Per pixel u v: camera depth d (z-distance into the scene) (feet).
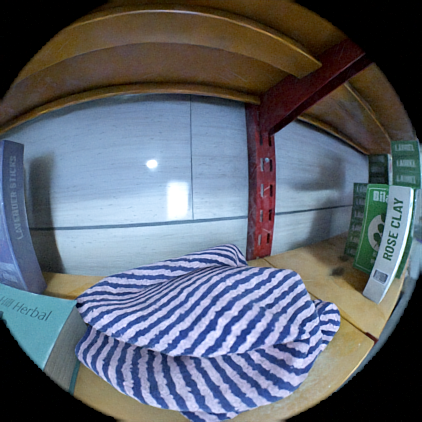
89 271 0.829
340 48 0.185
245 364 0.248
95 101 0.673
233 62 0.485
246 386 0.177
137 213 0.860
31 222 0.663
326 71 0.303
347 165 1.302
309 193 1.159
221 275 0.481
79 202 0.758
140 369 0.226
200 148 0.887
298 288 0.400
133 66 0.463
